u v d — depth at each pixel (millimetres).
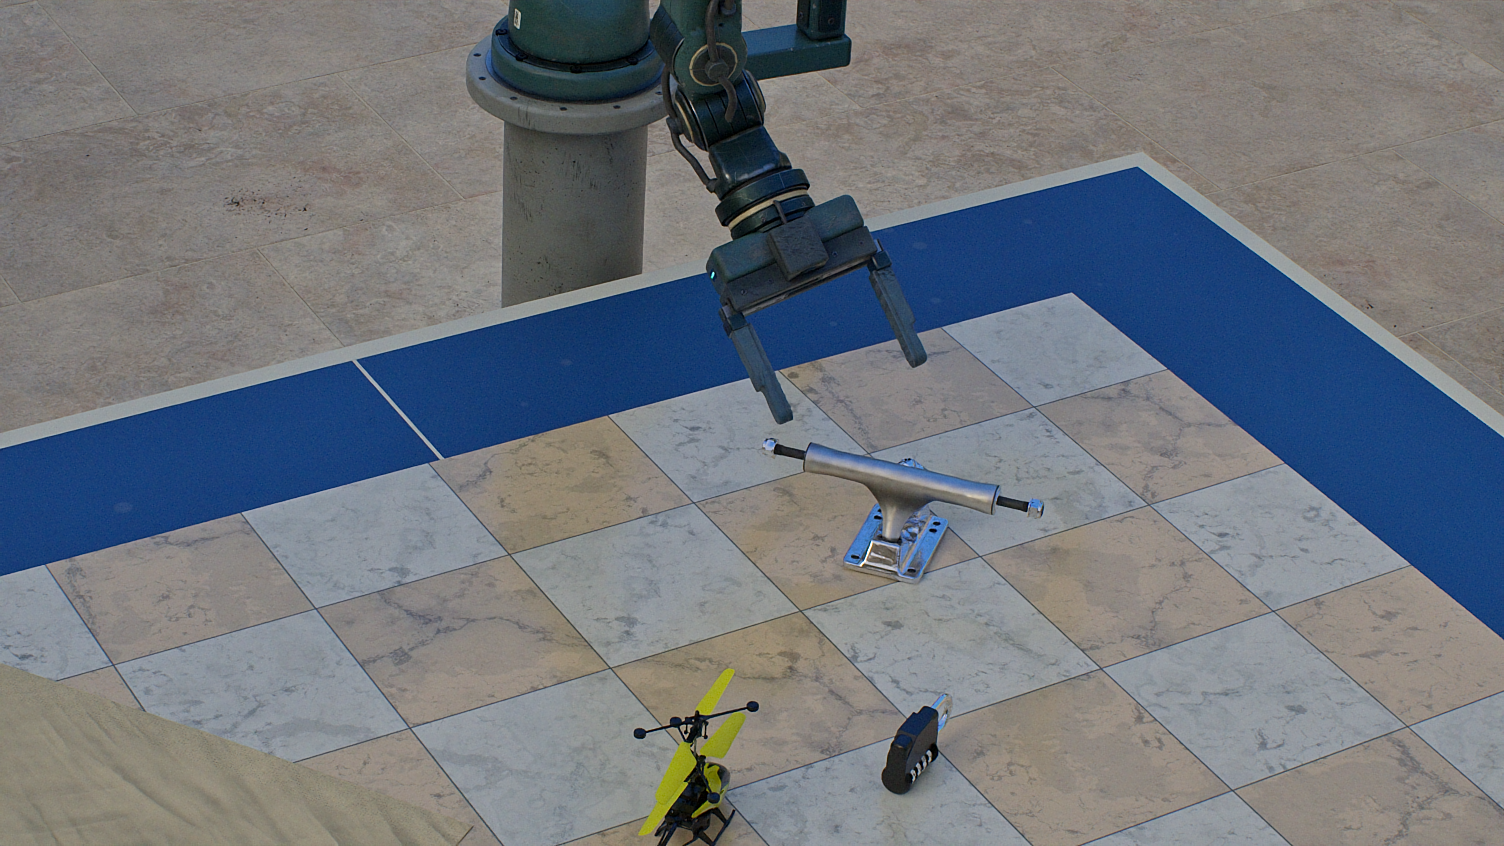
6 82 4617
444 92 4627
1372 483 2481
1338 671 2278
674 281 2700
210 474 2443
